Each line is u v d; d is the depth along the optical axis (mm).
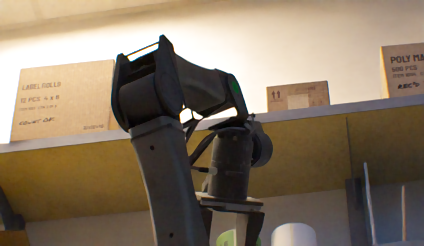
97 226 2761
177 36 3177
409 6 3107
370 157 2618
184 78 1549
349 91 2927
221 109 1702
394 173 2665
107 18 3280
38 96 2686
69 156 2604
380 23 3080
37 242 2757
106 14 3281
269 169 2647
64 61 3186
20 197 2720
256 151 1729
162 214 1420
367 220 2639
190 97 1618
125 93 1465
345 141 2574
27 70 2753
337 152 2603
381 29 3063
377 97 2897
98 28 3257
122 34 3222
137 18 3258
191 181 1442
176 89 1488
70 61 3181
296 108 2546
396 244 2230
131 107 1457
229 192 1672
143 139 1446
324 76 2978
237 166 1673
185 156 1452
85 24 3279
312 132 2549
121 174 2655
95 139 2560
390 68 2569
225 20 3190
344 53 3024
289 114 2514
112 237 2730
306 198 2714
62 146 2564
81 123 2607
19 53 3242
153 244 2696
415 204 2646
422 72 2547
